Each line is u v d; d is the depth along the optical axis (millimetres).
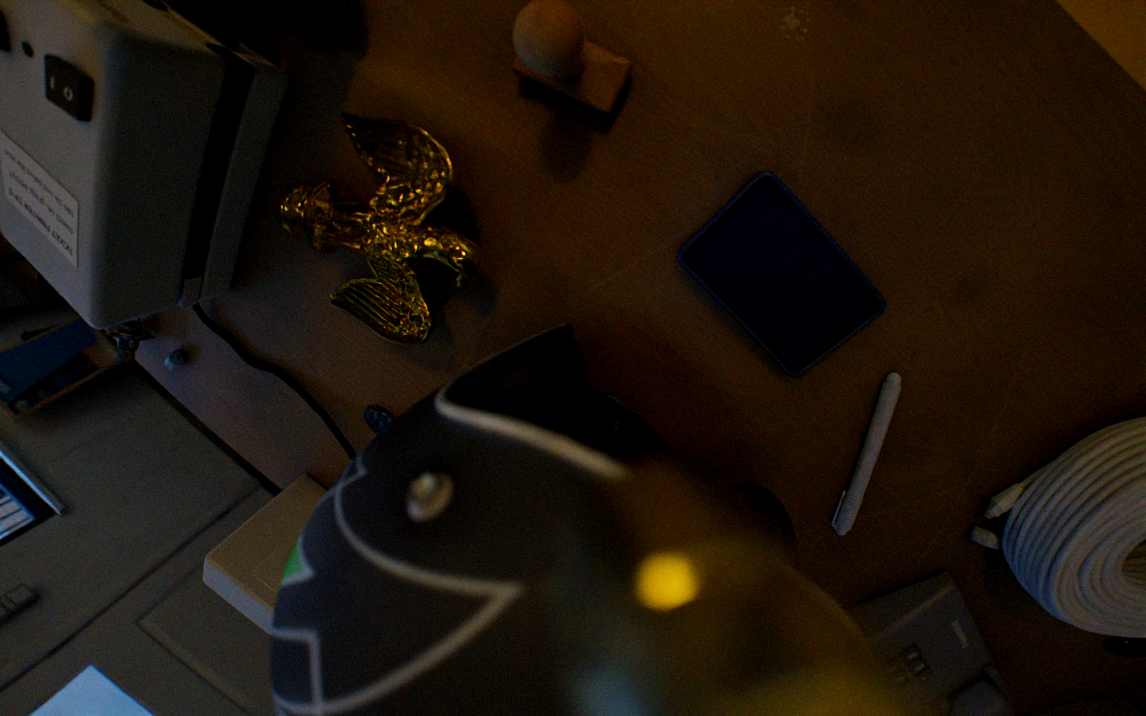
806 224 218
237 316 362
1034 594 234
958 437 251
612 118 231
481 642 86
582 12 211
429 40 234
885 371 248
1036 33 160
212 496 1855
